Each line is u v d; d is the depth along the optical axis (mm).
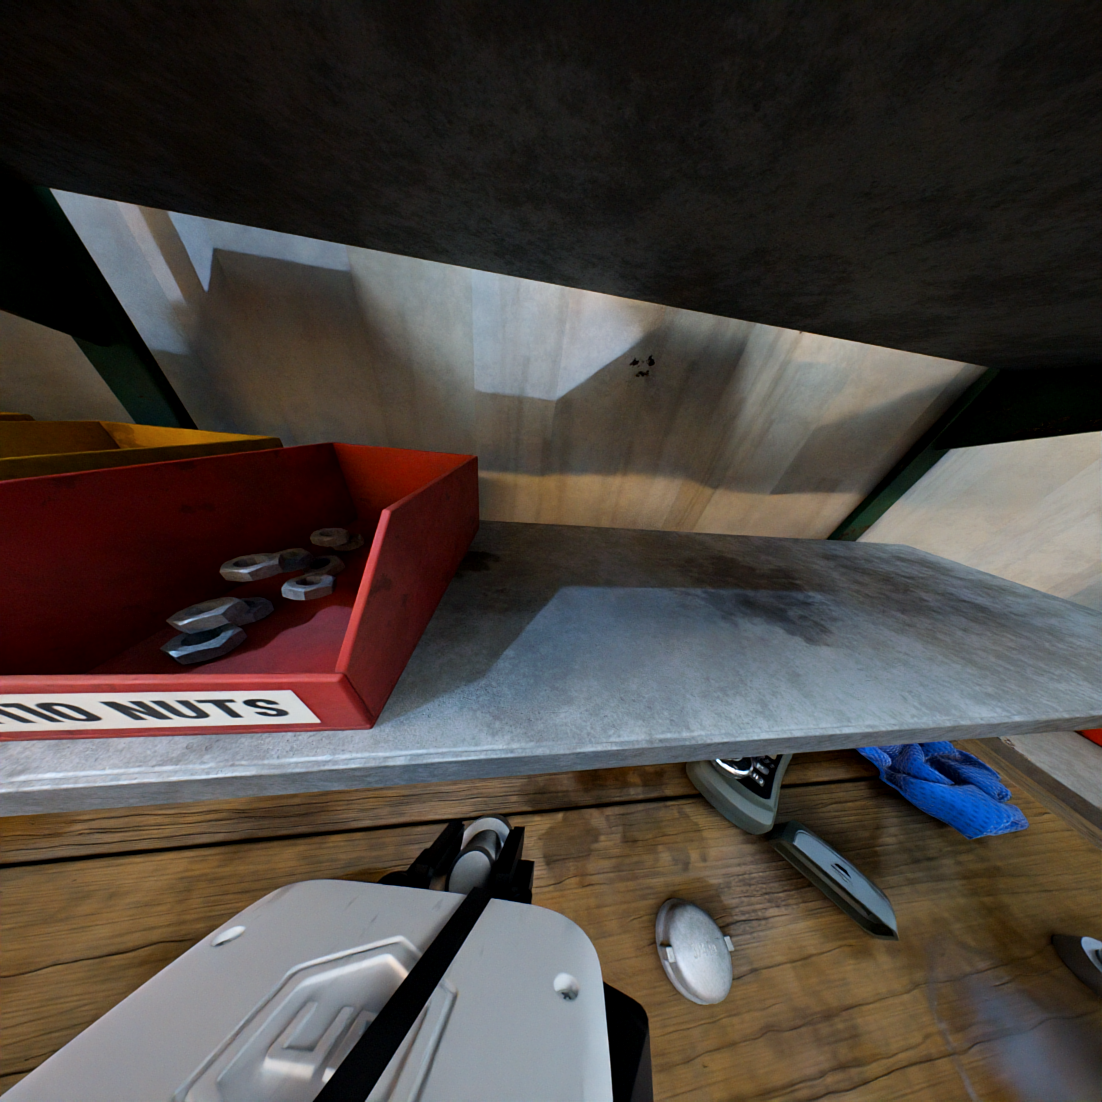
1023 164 74
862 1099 142
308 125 87
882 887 213
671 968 166
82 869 181
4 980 146
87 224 167
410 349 203
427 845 207
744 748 107
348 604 138
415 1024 52
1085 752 424
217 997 54
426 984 56
